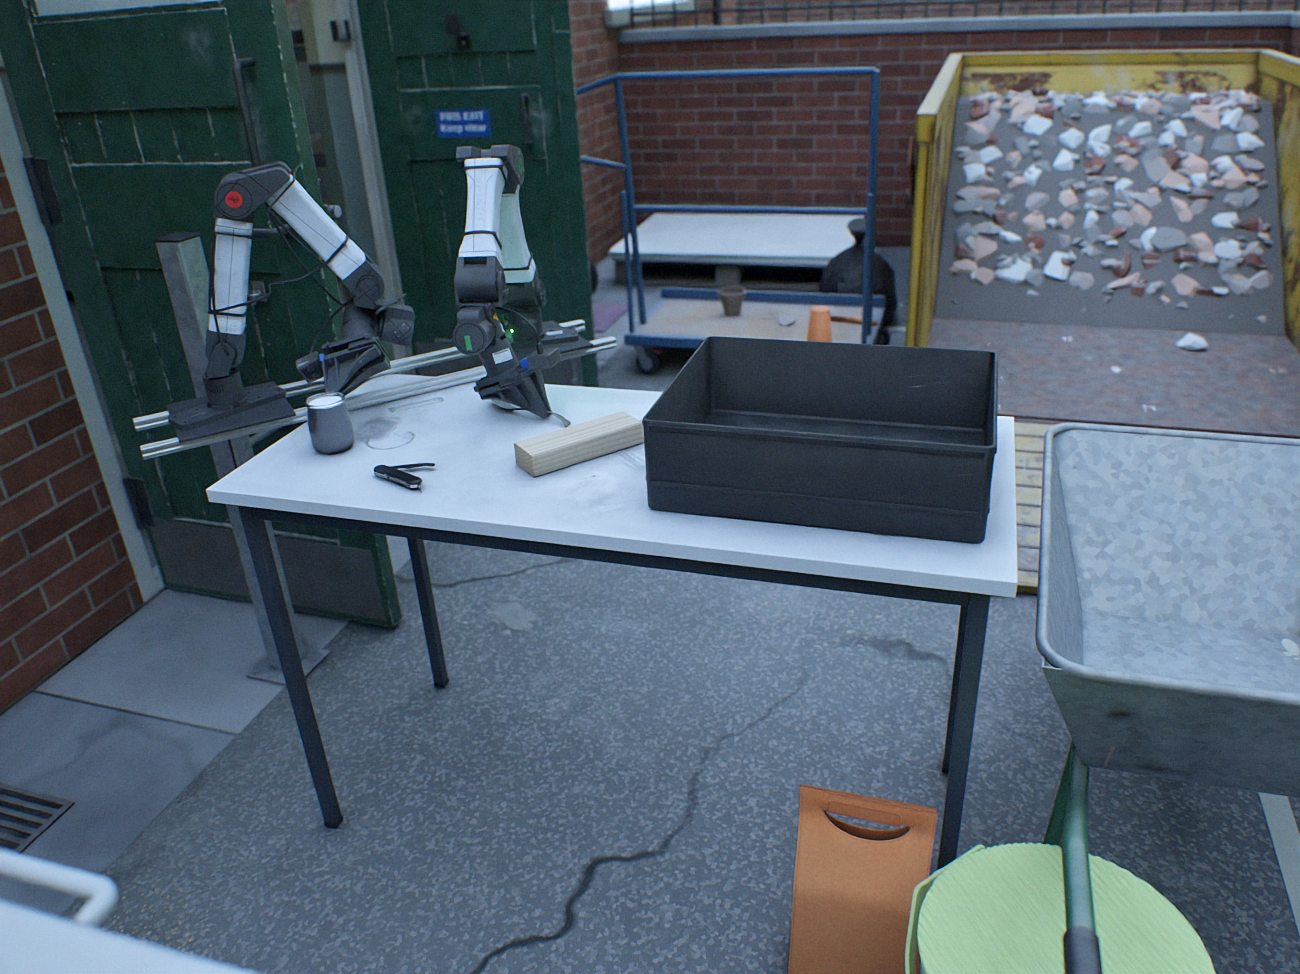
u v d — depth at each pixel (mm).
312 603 2530
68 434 2368
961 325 4090
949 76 3886
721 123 5632
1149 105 4338
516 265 1892
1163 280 4006
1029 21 4934
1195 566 1860
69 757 2111
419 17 3228
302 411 1771
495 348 1682
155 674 2367
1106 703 1360
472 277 1643
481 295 1655
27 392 2249
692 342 3855
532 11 3125
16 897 1774
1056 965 1157
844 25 5200
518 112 3283
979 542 1287
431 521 1440
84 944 596
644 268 5482
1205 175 4148
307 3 3433
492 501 1466
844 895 1440
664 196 5922
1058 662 1324
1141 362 3624
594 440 1564
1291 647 1751
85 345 4764
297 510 1511
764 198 5750
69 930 606
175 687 2318
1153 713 1350
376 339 1710
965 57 4888
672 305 4252
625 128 3605
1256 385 3382
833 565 1271
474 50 3229
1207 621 1826
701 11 5487
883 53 5218
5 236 2156
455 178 3459
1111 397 3348
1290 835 1756
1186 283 3962
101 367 2406
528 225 3464
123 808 1968
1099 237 4132
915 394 1590
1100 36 4882
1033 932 1202
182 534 2578
